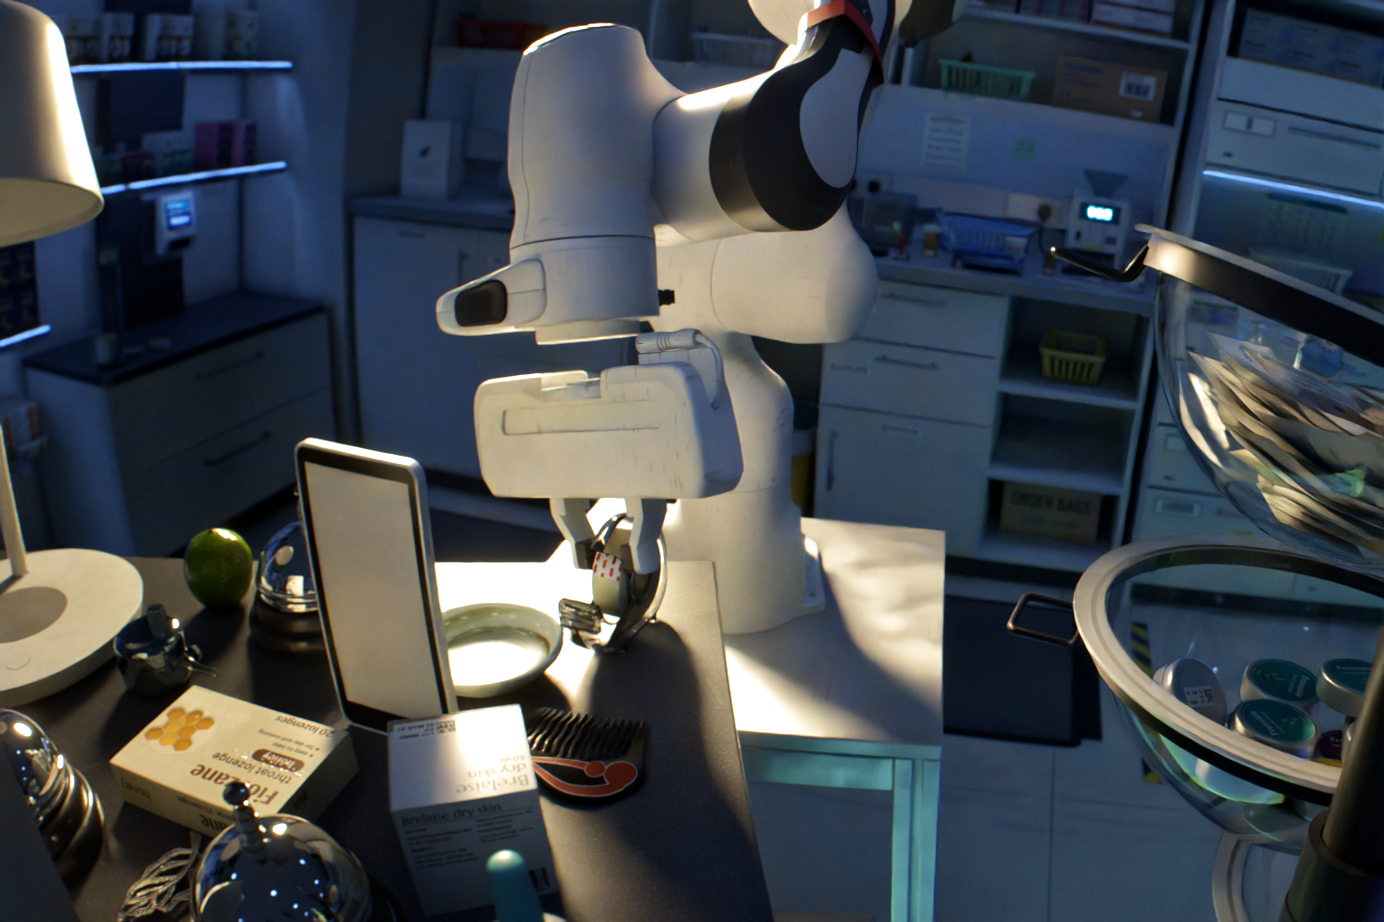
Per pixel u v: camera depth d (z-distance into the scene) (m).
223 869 0.203
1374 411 0.672
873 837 1.687
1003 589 2.794
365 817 0.318
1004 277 2.551
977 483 2.689
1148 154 3.080
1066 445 3.055
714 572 0.624
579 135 0.445
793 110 0.505
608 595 0.496
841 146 0.539
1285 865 1.848
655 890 0.348
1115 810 1.928
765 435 0.813
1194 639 2.725
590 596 0.552
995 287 2.512
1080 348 3.237
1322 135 2.459
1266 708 0.649
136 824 0.242
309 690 0.375
